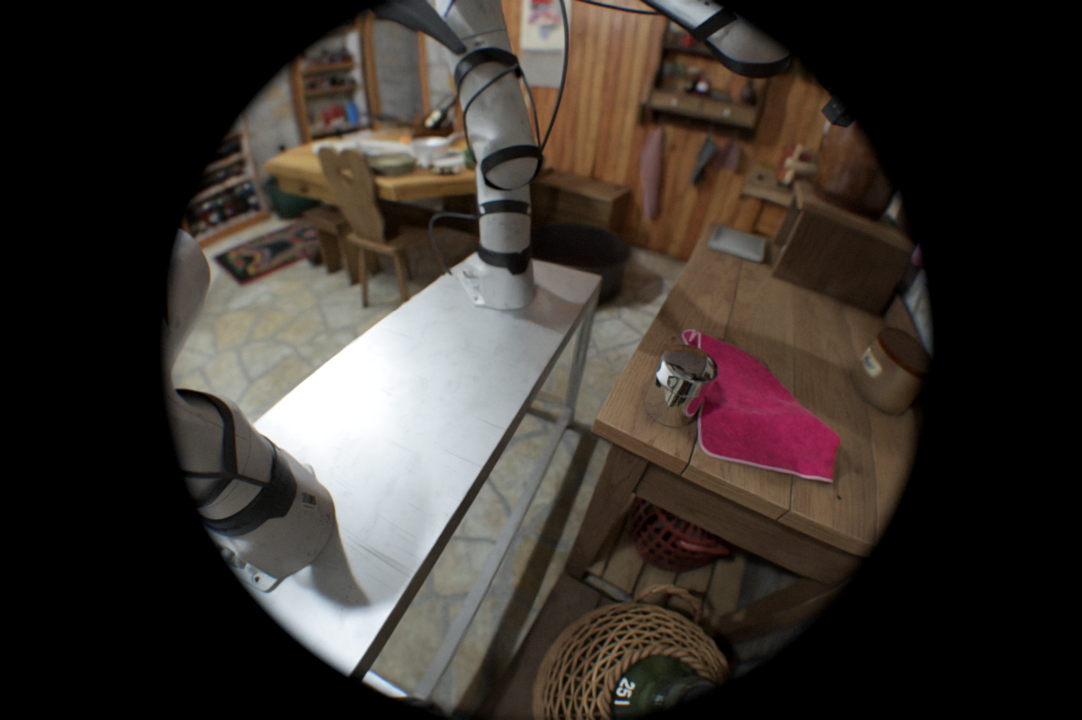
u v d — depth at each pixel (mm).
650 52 1958
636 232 2738
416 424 539
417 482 465
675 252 2665
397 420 542
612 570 864
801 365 562
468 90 512
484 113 520
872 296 705
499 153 520
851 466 407
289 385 1449
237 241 2560
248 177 2574
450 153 1795
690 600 546
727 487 396
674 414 431
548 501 1152
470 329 731
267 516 305
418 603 884
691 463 408
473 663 782
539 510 1126
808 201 690
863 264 683
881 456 419
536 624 757
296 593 337
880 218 708
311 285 2079
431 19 216
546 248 2473
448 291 839
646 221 2645
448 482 469
